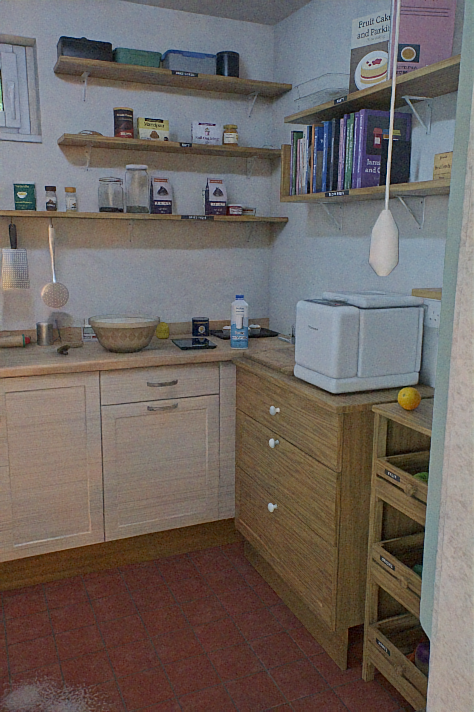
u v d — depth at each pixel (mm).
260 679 1986
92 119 2673
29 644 2145
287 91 2845
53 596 2422
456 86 1835
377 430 1822
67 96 2618
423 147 2044
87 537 2497
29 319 2716
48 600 2396
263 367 2347
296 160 2424
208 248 2988
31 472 2365
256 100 2952
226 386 2626
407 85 1822
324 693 1930
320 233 2663
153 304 2928
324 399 1901
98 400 2413
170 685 1959
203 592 2453
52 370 2302
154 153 2804
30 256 2671
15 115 2605
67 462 2414
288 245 2933
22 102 2667
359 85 2088
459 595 325
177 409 2554
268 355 2476
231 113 2915
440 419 504
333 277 2592
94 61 2451
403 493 1727
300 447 2075
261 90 2831
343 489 1897
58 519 2441
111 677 1990
